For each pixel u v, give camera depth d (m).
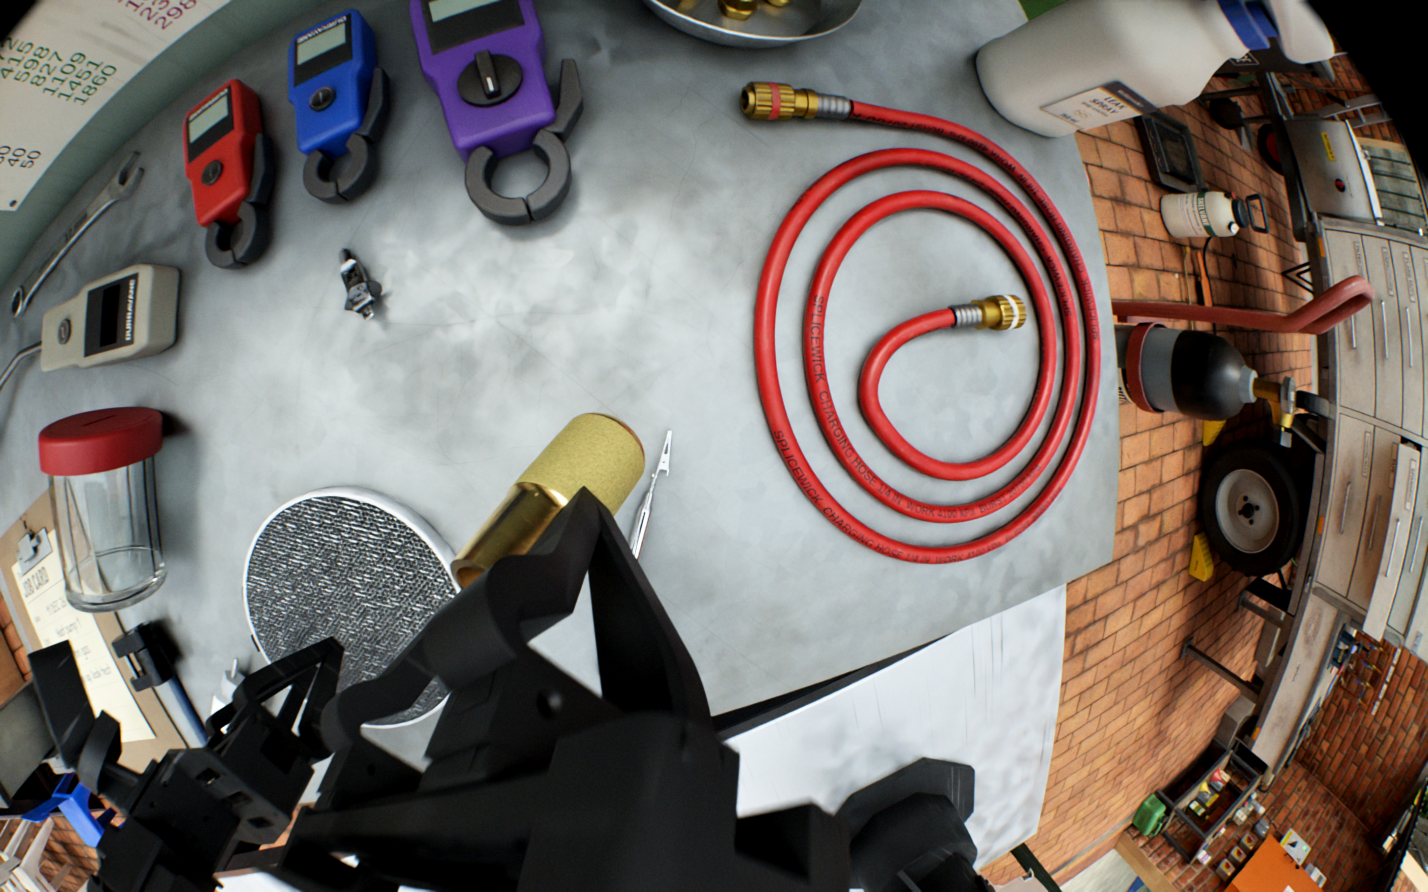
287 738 0.180
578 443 0.148
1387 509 0.452
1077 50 0.126
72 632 0.249
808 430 0.294
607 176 0.228
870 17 0.194
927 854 0.408
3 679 0.854
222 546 0.262
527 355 0.258
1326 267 0.446
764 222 0.247
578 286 0.248
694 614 0.326
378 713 0.113
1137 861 2.284
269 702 0.306
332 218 0.209
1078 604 1.521
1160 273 1.106
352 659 0.288
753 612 0.331
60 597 0.236
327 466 0.260
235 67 0.142
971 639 0.422
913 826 0.440
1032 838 2.094
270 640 0.275
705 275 0.255
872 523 0.321
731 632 0.334
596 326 0.258
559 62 0.195
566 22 0.184
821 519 0.315
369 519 0.263
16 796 1.173
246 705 0.168
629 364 0.267
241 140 0.154
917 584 0.343
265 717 0.174
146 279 0.165
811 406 0.289
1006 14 0.185
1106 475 0.339
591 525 0.119
